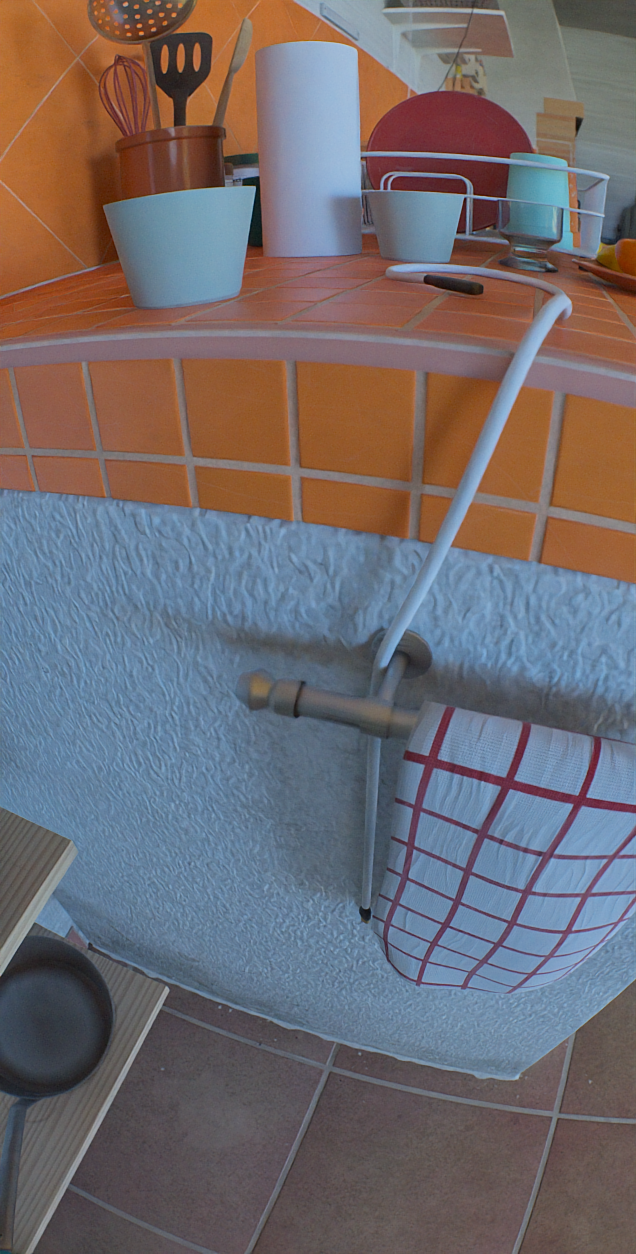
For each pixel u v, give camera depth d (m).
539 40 2.445
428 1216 0.577
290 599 0.310
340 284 0.335
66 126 0.485
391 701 0.271
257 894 0.539
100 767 0.490
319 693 0.277
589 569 0.244
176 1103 0.727
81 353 0.258
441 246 0.449
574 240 0.593
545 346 0.215
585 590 0.250
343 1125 0.703
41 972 0.665
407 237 0.441
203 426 0.264
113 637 0.377
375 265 0.432
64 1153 0.482
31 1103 0.489
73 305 0.356
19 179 0.465
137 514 0.309
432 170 0.569
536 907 0.289
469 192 0.529
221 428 0.262
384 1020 0.681
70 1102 0.535
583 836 0.249
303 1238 0.558
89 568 0.346
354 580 0.289
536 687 0.291
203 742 0.412
